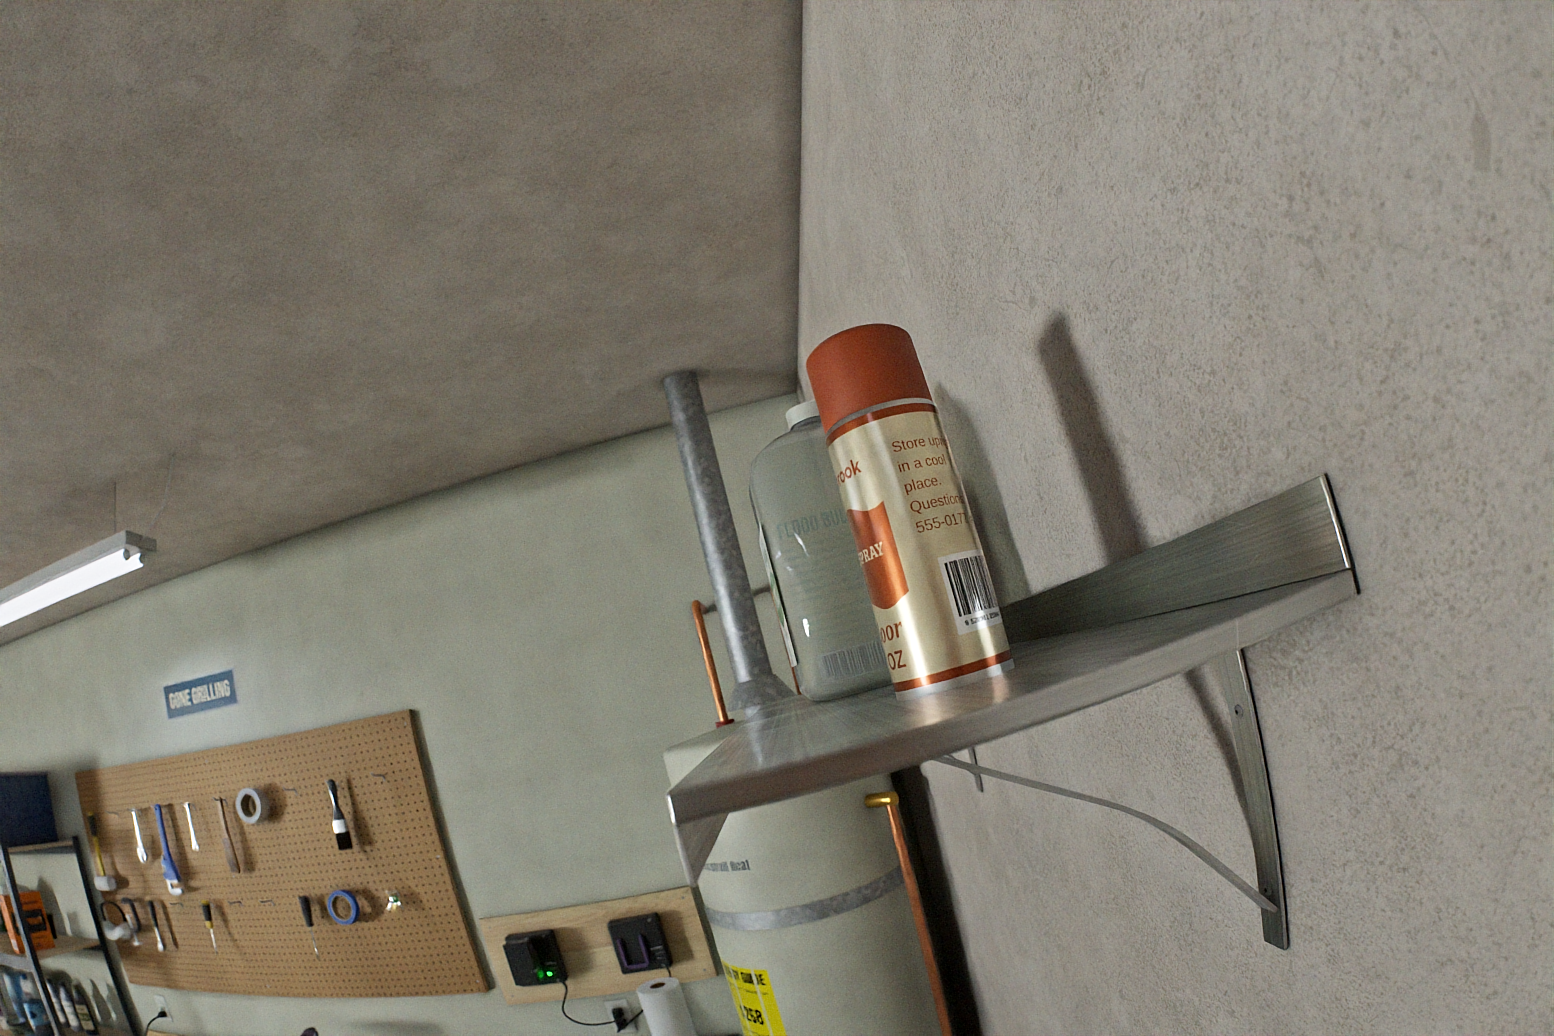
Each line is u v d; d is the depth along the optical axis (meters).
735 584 1.813
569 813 2.058
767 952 1.480
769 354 1.954
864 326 0.416
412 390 1.591
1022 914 0.959
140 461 1.401
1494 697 0.172
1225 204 0.272
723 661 2.128
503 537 2.215
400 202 1.003
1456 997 0.173
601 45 0.834
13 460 1.122
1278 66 0.203
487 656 2.149
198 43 0.566
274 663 2.161
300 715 2.127
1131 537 0.459
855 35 0.690
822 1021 1.421
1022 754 0.824
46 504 1.364
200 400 1.287
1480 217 0.140
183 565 2.133
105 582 2.010
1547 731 0.144
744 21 0.853
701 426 1.896
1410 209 0.169
